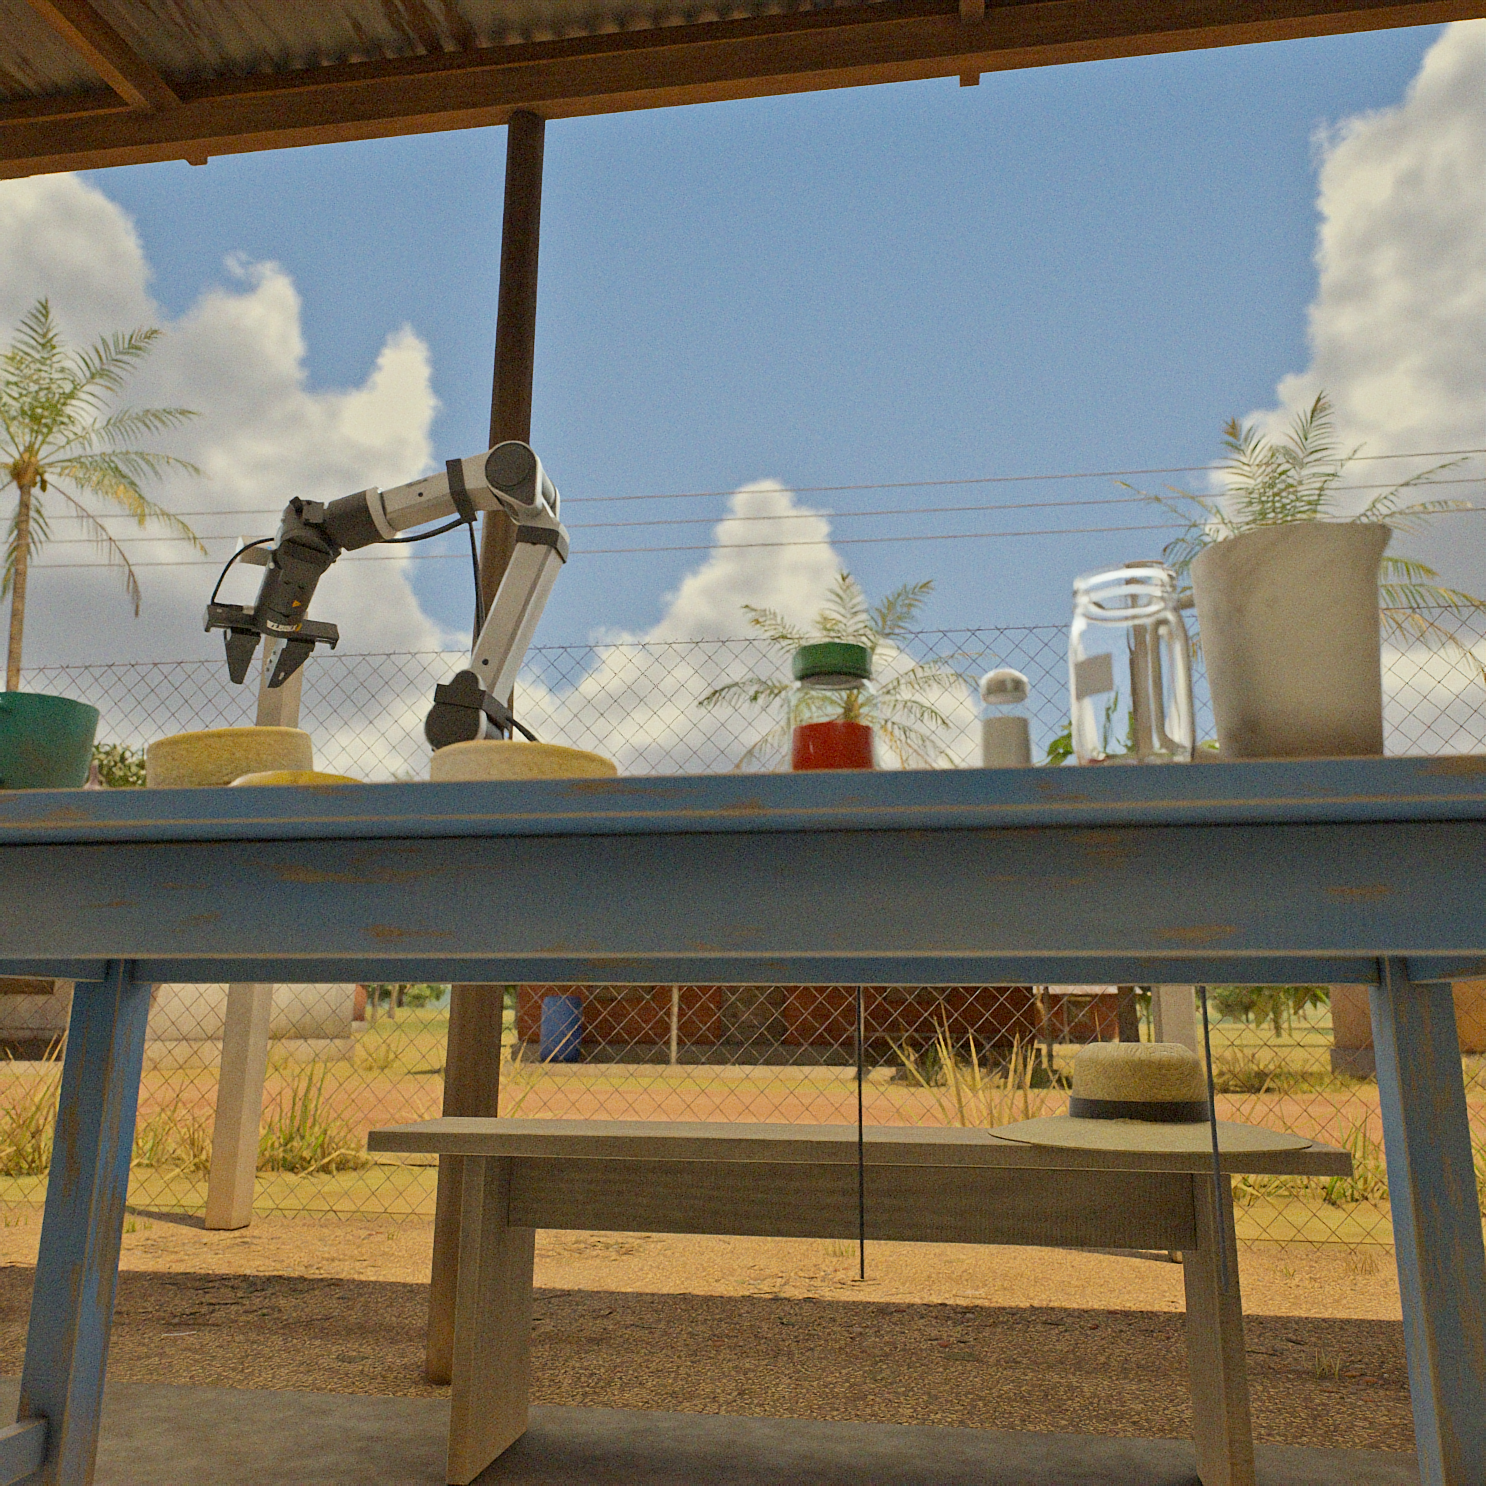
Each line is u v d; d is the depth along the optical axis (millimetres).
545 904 820
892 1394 1977
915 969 1259
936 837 790
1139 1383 2049
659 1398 1946
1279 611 788
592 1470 1615
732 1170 1686
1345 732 768
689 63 2528
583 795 762
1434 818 746
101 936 863
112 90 2845
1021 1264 3087
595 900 815
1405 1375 2102
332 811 786
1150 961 1227
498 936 819
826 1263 3081
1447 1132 1136
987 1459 1668
